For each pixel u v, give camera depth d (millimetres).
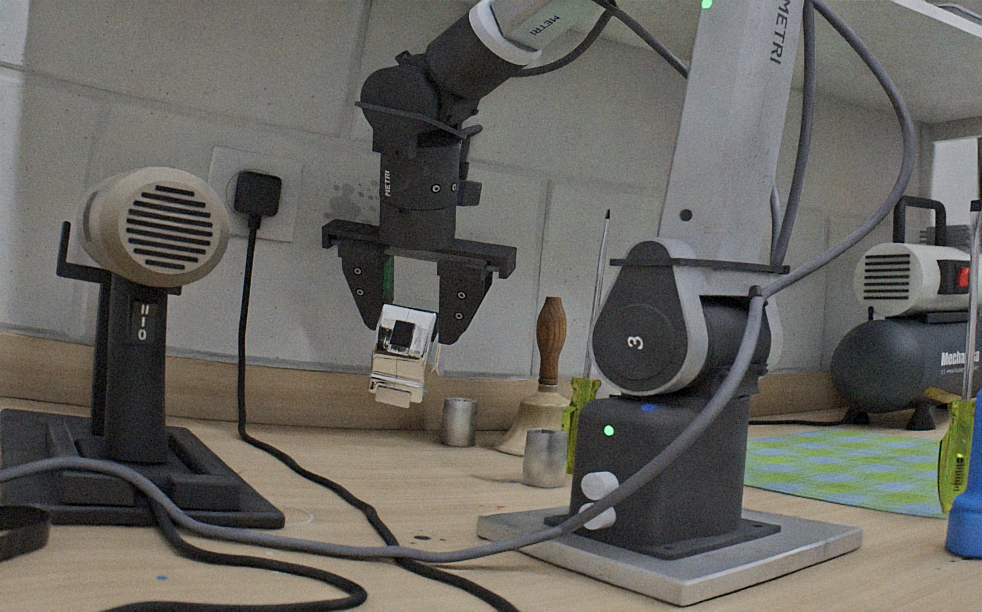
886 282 963
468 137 750
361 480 526
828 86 1178
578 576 363
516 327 868
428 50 632
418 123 622
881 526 463
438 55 622
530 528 407
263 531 372
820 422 927
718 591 336
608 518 386
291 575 315
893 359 887
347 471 548
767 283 491
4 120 625
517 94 938
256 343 709
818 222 1169
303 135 792
